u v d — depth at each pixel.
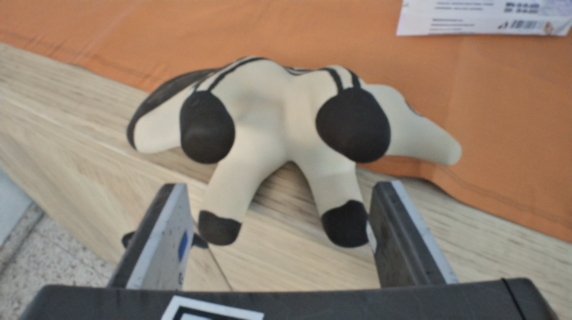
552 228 0.183
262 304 0.063
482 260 0.178
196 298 0.064
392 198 0.116
